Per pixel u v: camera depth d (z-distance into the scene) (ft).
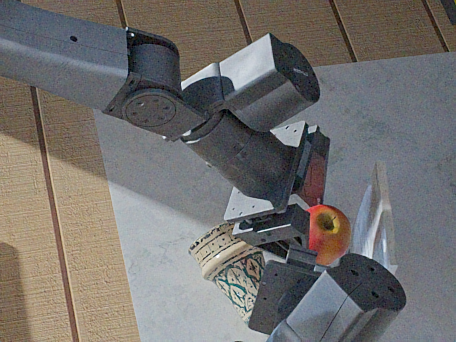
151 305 4.014
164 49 3.086
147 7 4.896
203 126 3.199
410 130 4.626
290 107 3.121
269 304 3.096
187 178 4.365
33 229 4.157
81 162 4.362
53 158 4.360
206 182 4.363
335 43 4.881
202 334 3.965
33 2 4.845
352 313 2.594
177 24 4.853
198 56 4.755
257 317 3.124
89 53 2.947
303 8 4.989
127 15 4.855
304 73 3.169
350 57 4.841
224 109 3.220
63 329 3.925
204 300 4.048
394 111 4.679
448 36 4.977
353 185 4.426
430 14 5.049
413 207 4.392
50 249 4.113
